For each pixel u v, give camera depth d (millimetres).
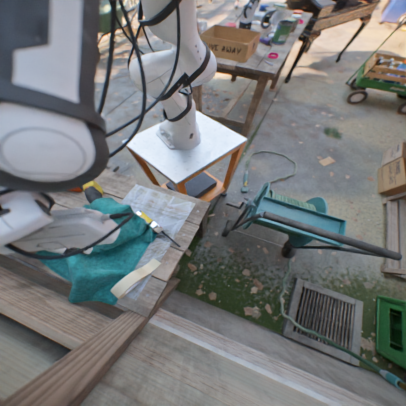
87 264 479
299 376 635
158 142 803
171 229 597
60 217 246
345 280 1252
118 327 387
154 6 330
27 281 501
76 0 122
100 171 182
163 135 766
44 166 134
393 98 2346
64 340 347
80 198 652
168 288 873
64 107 131
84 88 141
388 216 1448
